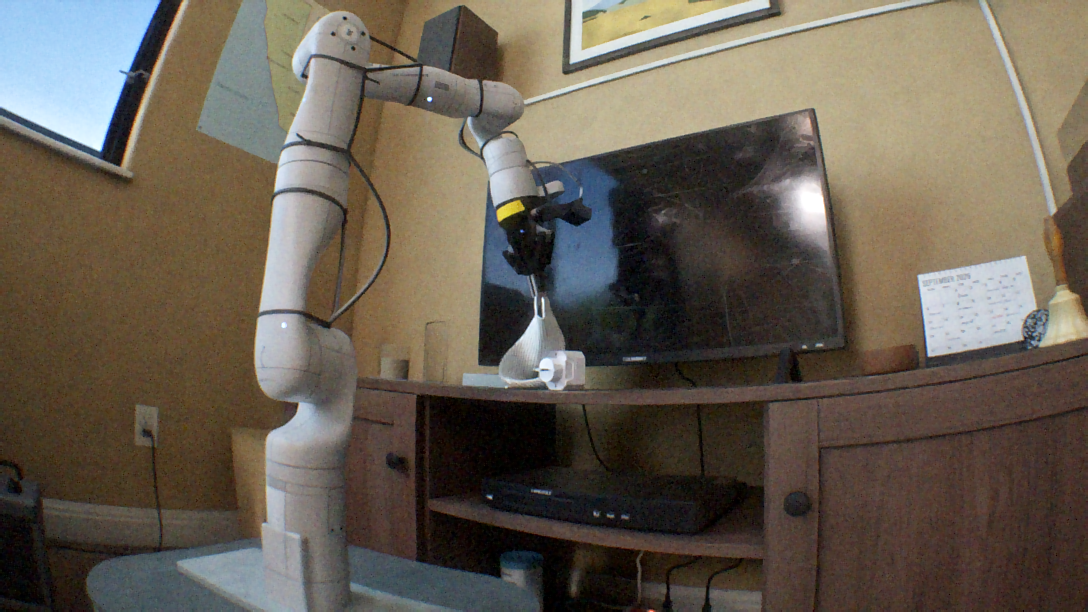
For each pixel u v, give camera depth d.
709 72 1.332
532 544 0.972
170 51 1.211
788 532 0.507
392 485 0.804
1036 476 0.393
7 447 0.580
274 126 1.545
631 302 0.967
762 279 0.865
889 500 0.471
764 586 0.509
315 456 0.456
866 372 0.587
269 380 0.459
